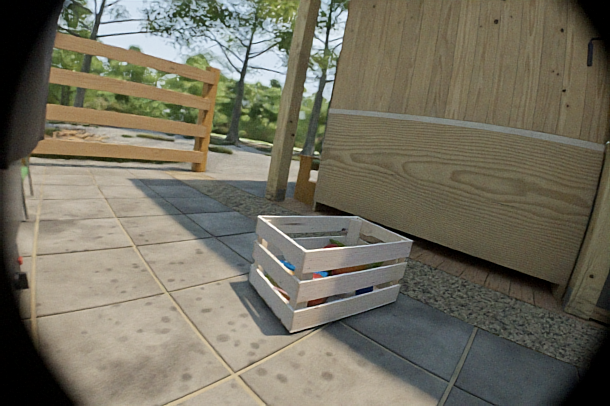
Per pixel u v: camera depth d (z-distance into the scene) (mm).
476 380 657
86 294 692
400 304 1061
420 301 1115
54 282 684
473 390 617
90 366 466
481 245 1576
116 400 415
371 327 875
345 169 2233
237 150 9583
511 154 1461
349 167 2208
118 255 973
